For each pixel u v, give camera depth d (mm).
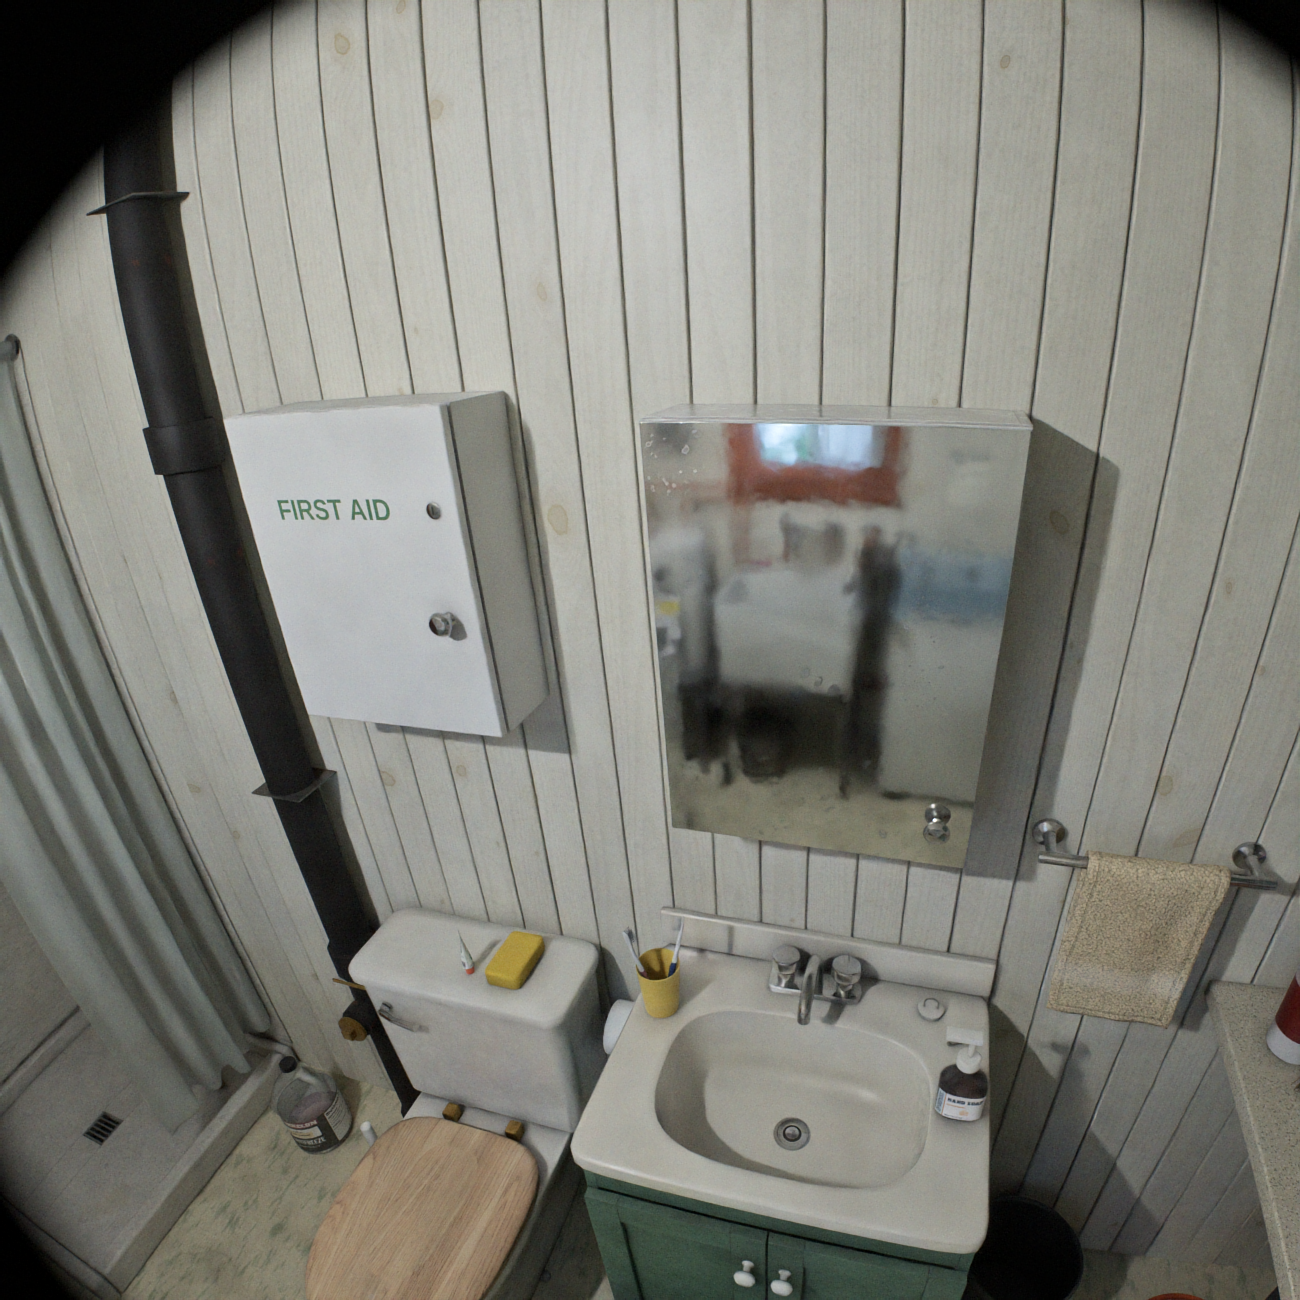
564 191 856
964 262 799
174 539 1270
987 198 761
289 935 1787
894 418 785
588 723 1239
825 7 705
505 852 1440
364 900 1631
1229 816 1040
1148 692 985
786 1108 1270
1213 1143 1377
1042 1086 1399
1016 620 983
